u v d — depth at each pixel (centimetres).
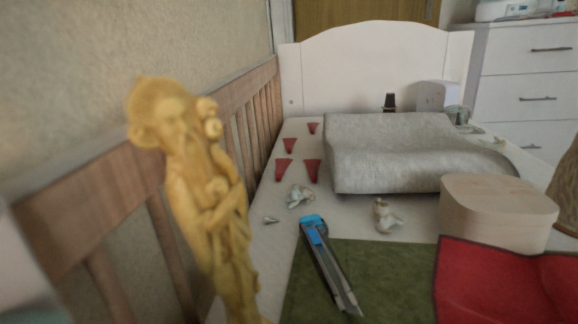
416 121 64.3
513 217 31.2
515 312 26.7
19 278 11.7
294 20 182.6
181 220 16.6
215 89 39.7
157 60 33.2
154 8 32.9
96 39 24.3
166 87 15.1
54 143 20.3
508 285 29.7
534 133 154.1
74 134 21.9
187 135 15.5
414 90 91.9
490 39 137.3
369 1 168.9
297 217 44.1
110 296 20.0
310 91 95.1
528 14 134.2
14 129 17.7
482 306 27.7
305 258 35.5
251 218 45.0
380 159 46.9
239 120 52.7
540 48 137.0
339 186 45.2
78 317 21.9
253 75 60.4
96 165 18.3
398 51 87.5
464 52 85.9
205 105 16.5
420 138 60.4
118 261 26.2
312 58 90.6
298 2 175.5
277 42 187.6
